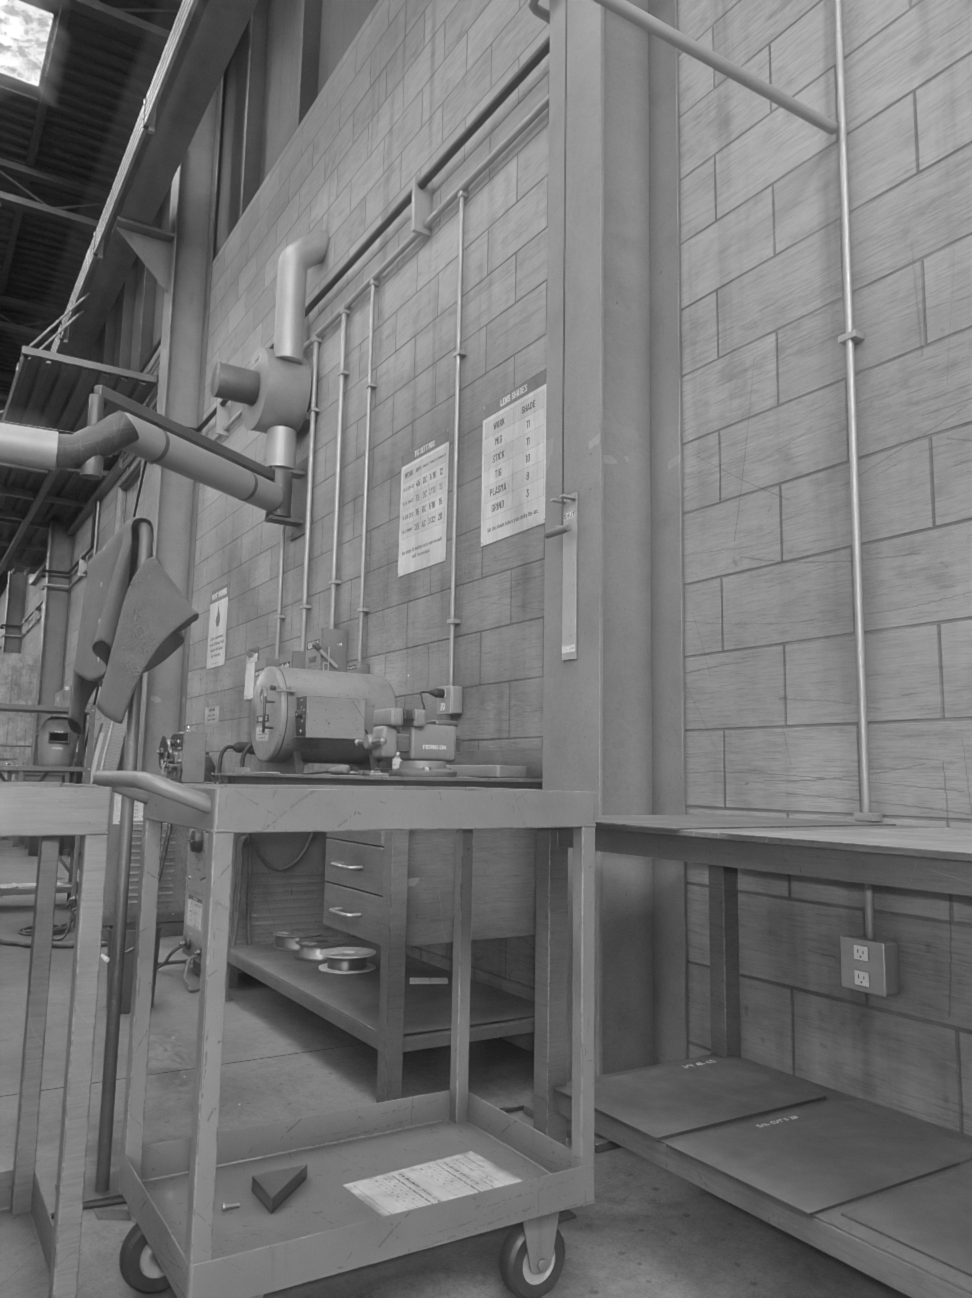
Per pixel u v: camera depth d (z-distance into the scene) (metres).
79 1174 1.218
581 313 2.635
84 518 11.948
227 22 5.319
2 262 12.134
